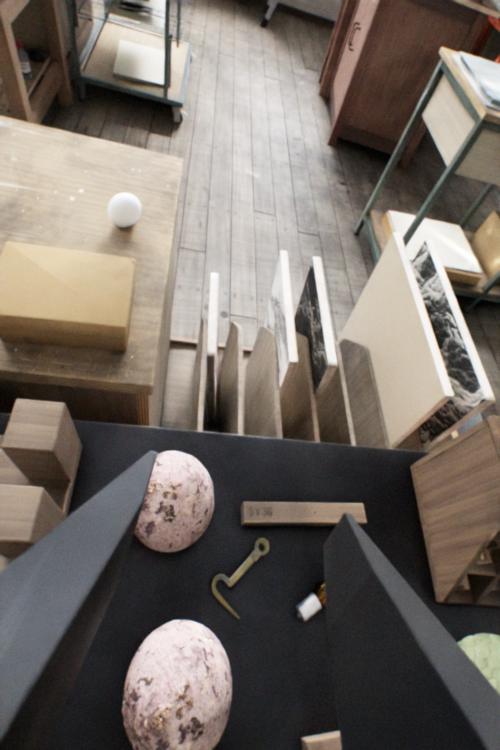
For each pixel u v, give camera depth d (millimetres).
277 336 856
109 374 453
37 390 486
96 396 500
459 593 408
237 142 2524
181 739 252
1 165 589
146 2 2106
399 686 53
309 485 441
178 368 1115
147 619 340
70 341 448
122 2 2236
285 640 357
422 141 3229
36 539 283
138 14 2205
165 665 269
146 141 2286
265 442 456
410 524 446
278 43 3593
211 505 351
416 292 739
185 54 2700
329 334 767
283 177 2439
